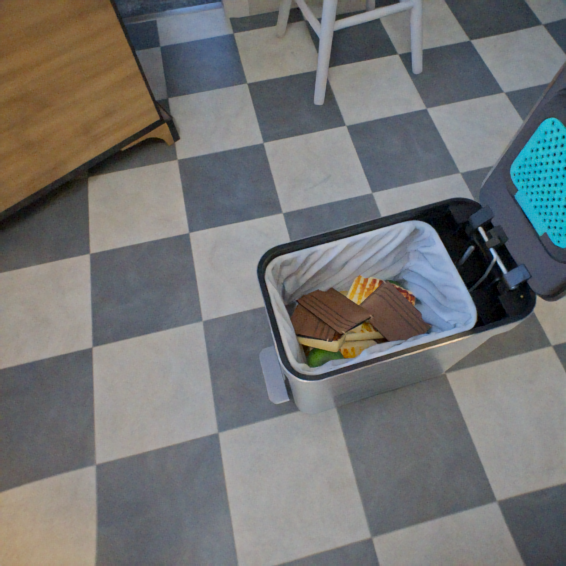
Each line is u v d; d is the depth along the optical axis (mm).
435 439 764
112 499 733
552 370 814
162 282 918
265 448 764
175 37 1284
